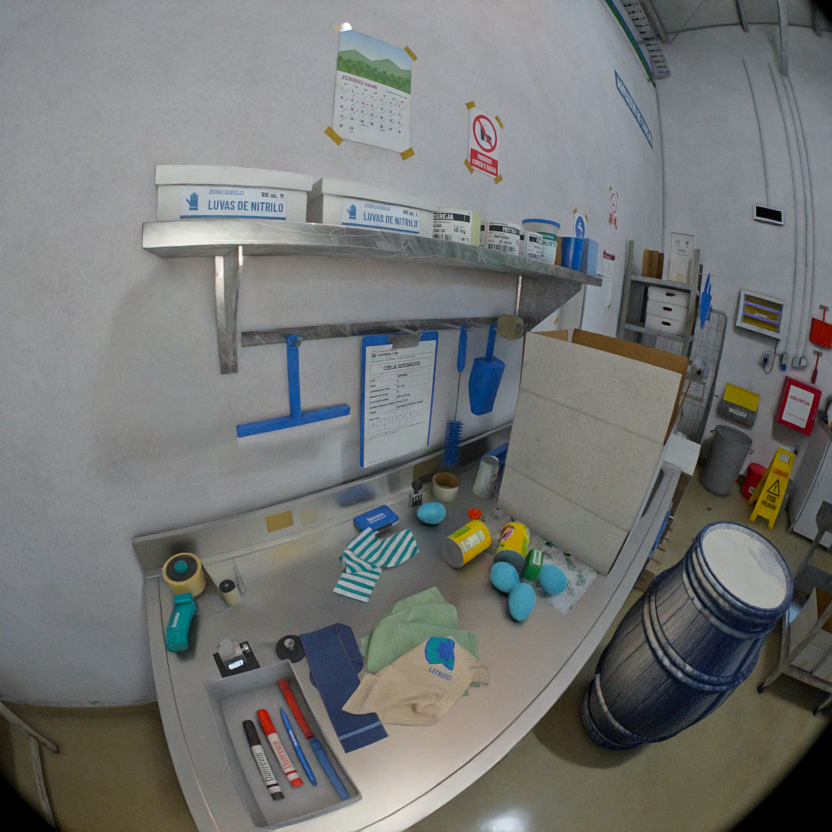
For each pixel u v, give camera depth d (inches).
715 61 48.05
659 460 20.01
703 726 15.39
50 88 8.55
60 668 14.77
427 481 39.26
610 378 23.10
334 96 22.10
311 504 29.93
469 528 27.85
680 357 25.68
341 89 22.13
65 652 15.68
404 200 18.67
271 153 21.01
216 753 9.25
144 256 17.87
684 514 68.67
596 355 23.88
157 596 18.96
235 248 15.06
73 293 15.17
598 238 56.19
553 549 28.08
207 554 24.39
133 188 15.94
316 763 10.27
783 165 42.52
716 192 71.96
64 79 9.03
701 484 80.77
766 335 65.30
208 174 12.18
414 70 25.16
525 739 26.62
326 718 13.39
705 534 23.13
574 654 16.84
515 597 21.28
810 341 48.32
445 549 27.46
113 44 10.29
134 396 19.62
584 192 49.19
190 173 11.64
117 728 17.59
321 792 8.48
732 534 21.90
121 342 18.25
